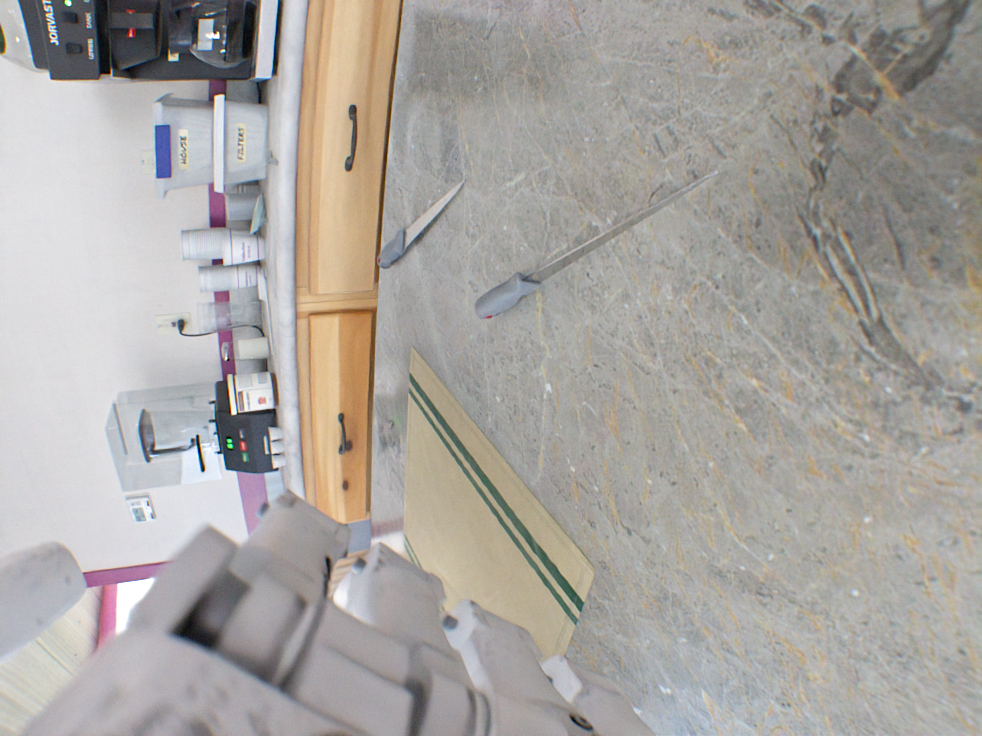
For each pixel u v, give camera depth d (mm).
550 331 382
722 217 238
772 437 225
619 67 283
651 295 288
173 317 1515
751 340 231
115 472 1655
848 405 189
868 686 175
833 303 191
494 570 507
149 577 1919
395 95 634
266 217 1203
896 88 151
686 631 279
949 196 142
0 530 1512
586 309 342
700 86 235
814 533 205
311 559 63
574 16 311
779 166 205
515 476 449
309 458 1305
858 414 185
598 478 347
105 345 1445
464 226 491
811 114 185
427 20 524
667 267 274
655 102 264
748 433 237
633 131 283
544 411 399
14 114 1031
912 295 160
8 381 1321
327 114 909
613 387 325
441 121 515
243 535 2068
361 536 1952
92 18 688
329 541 77
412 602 73
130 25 710
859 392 184
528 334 409
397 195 656
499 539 489
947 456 151
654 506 300
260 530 67
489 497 500
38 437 1449
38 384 1378
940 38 135
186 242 1289
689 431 272
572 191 340
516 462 447
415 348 647
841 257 185
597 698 77
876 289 173
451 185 508
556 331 375
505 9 383
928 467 157
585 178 327
